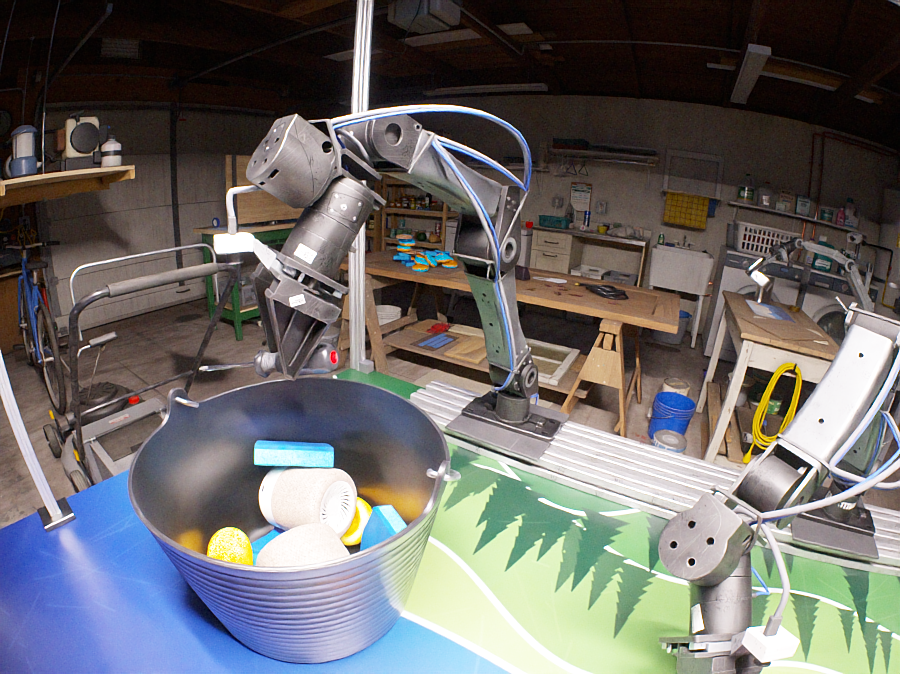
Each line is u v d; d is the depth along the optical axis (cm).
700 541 28.3
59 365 176.6
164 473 42.3
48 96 240.7
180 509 43.6
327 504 50.4
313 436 58.6
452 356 249.4
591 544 58.0
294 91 481.4
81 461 136.1
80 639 33.2
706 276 332.1
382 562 32.3
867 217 272.3
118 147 135.8
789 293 283.0
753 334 142.2
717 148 340.7
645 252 372.5
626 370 305.4
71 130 121.3
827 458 29.0
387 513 49.8
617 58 322.5
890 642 26.5
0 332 258.3
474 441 80.1
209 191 412.8
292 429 57.8
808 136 286.1
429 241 508.6
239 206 291.6
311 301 38.6
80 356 276.4
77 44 150.9
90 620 36.4
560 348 263.6
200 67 366.9
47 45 222.2
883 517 47.7
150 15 295.8
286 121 34.9
